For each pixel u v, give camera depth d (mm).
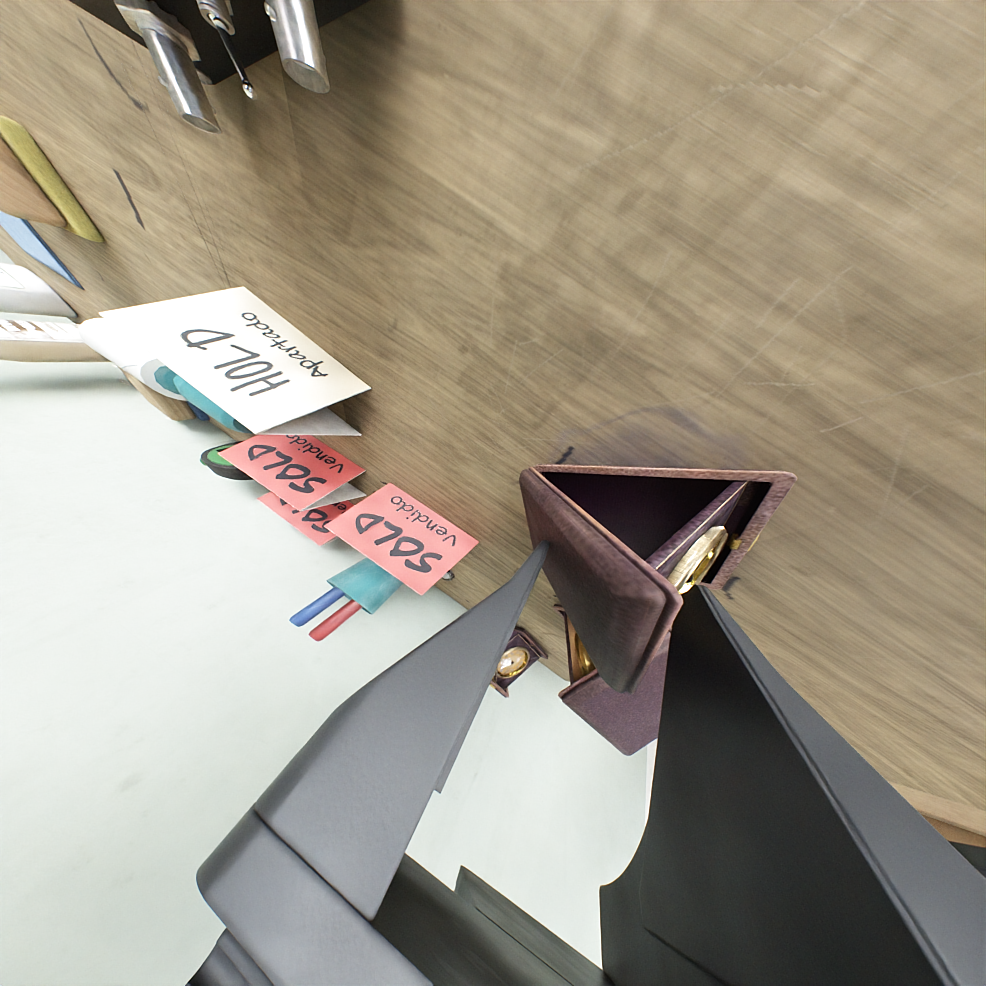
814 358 58
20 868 152
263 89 75
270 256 116
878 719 120
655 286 62
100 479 290
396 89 62
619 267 63
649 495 99
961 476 58
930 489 62
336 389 136
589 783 301
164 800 184
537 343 84
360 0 55
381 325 111
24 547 233
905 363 52
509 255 73
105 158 127
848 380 57
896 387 55
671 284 61
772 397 65
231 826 189
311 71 58
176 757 197
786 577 96
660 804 58
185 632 242
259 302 139
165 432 356
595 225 61
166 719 206
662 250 58
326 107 71
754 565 99
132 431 338
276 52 68
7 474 260
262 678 244
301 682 253
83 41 93
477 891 53
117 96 101
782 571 95
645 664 58
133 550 263
